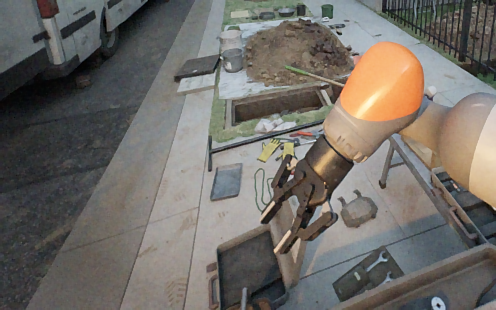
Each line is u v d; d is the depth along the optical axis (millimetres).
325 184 481
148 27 5291
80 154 2411
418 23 5423
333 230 1776
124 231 1819
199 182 2108
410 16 5454
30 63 2587
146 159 2344
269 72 3591
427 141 515
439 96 3128
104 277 1606
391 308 793
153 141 2533
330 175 474
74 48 3102
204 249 1687
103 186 2118
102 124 2754
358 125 478
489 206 1360
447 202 1394
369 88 488
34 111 2976
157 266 1625
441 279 853
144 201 1996
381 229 1781
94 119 2826
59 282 1599
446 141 407
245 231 1776
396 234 1754
